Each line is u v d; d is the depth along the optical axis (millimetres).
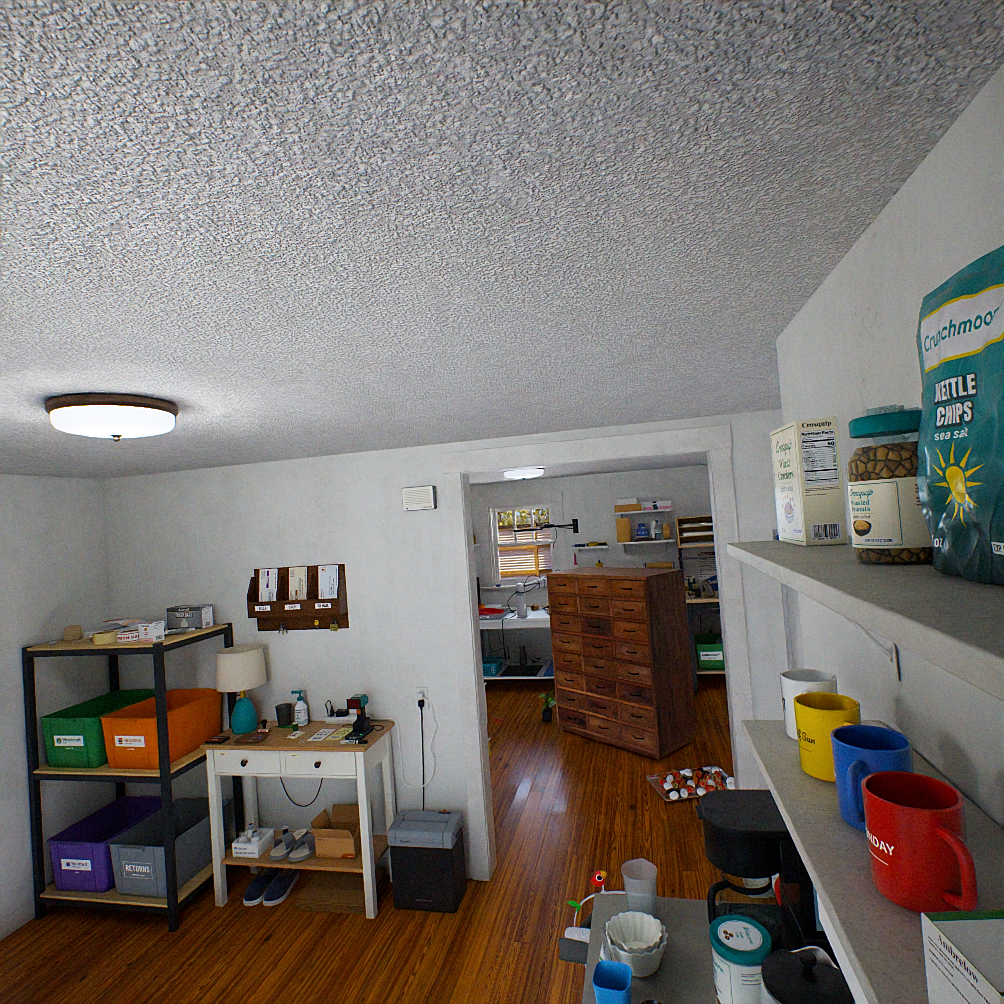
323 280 928
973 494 419
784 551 799
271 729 3019
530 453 2874
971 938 396
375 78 517
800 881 1090
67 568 3191
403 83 525
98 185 641
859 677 1074
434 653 2989
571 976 2269
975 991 371
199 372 1389
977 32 516
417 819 2829
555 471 5617
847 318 994
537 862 3027
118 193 658
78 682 3202
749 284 1083
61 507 3185
